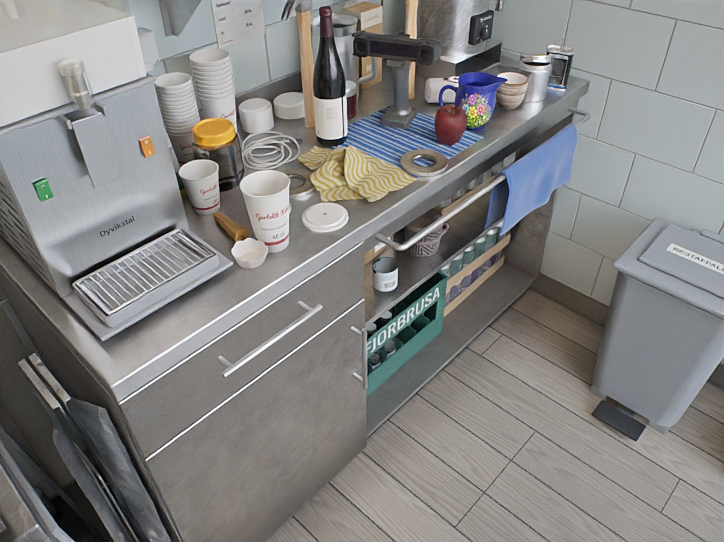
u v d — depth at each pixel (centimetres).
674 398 168.7
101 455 112.6
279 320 111.0
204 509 120.5
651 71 162.2
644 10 155.8
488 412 189.6
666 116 165.2
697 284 148.9
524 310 225.2
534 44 182.9
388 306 148.5
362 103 161.0
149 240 107.7
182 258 106.7
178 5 125.7
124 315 94.3
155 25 129.7
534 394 194.7
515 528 159.9
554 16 174.0
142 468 106.5
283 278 106.1
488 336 215.2
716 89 152.7
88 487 105.3
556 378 199.6
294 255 110.4
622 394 182.6
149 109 96.1
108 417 97.8
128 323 94.7
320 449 147.2
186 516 116.9
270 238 108.6
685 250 158.7
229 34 144.3
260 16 148.6
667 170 172.5
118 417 96.1
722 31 145.3
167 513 115.1
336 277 118.8
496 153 151.3
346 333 131.5
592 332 215.6
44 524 95.4
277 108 154.1
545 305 227.1
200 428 107.7
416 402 193.2
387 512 164.3
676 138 166.2
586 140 186.3
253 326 106.1
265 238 108.7
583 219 201.3
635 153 177.3
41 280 106.2
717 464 173.1
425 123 150.7
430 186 129.8
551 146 155.4
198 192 117.0
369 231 119.9
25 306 113.9
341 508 165.5
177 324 97.0
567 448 178.7
